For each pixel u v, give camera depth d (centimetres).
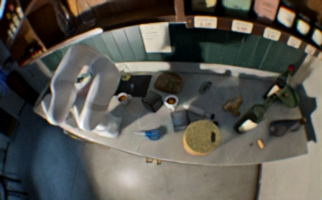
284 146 36.7
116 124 57.0
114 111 66.9
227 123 52.7
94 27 35.1
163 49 65.7
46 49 41.2
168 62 73.2
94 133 59.3
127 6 44.6
